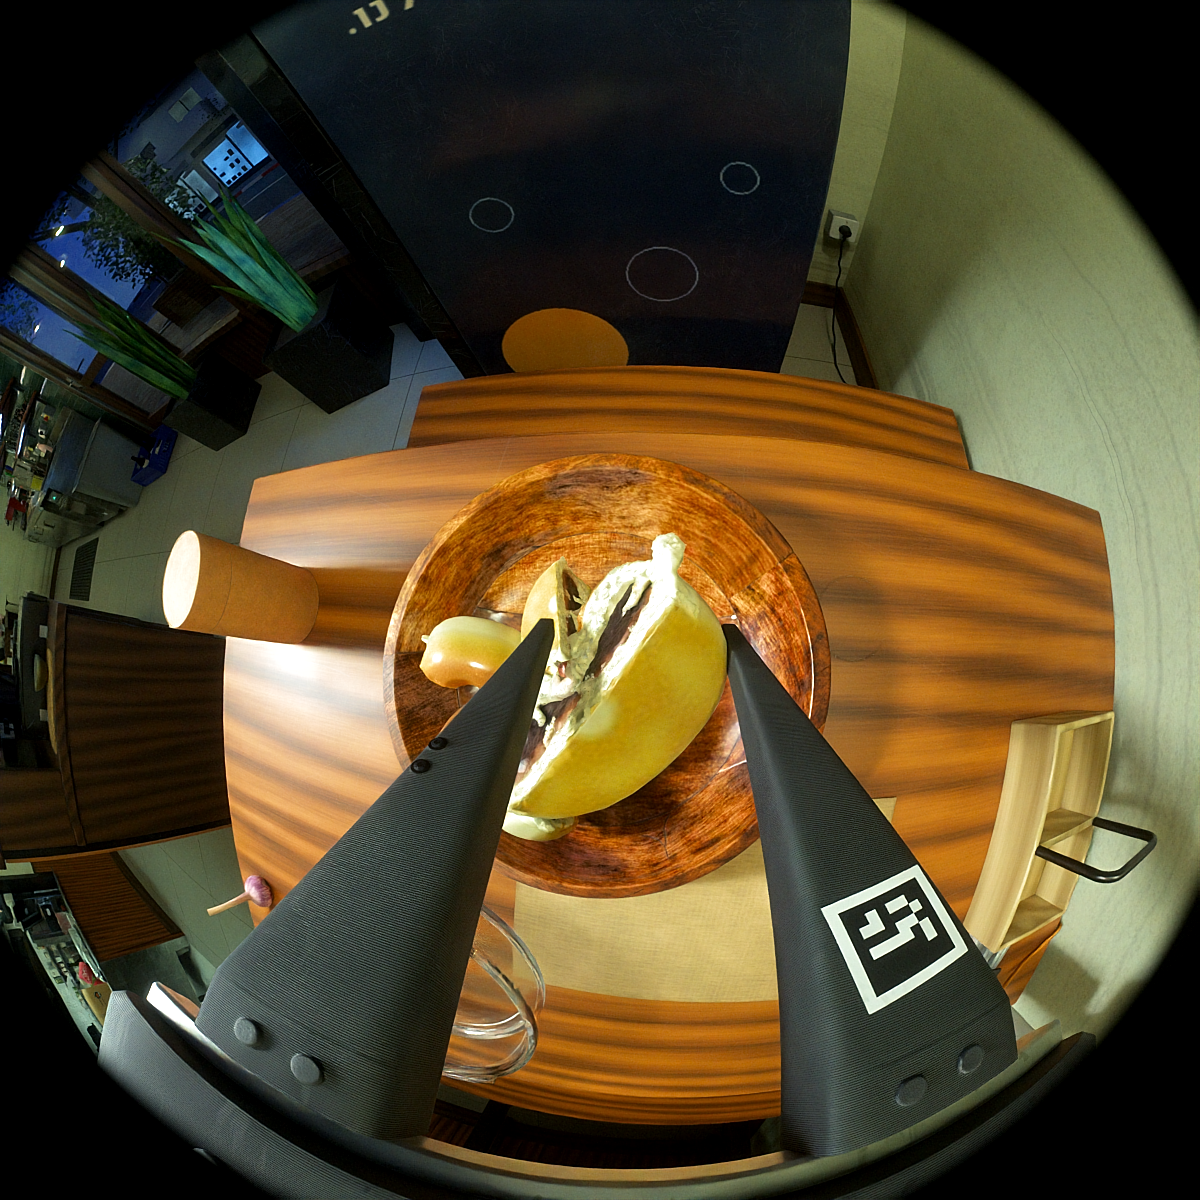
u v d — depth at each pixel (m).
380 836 0.054
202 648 0.881
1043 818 0.169
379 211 0.371
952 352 0.556
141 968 0.675
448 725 0.080
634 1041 0.258
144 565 1.583
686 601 0.099
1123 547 0.209
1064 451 0.310
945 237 0.406
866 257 0.779
